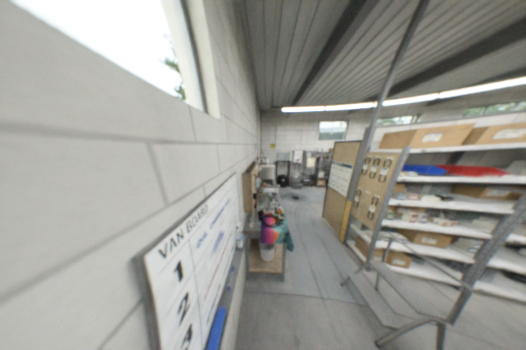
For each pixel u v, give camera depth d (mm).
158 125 330
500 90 4512
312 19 1465
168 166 355
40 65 200
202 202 506
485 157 1763
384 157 1516
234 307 1140
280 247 1966
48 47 207
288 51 1841
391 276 1391
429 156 1768
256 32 1545
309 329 1311
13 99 183
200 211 497
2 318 188
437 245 1774
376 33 1746
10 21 193
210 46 645
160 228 337
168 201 358
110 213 243
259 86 2764
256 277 1704
